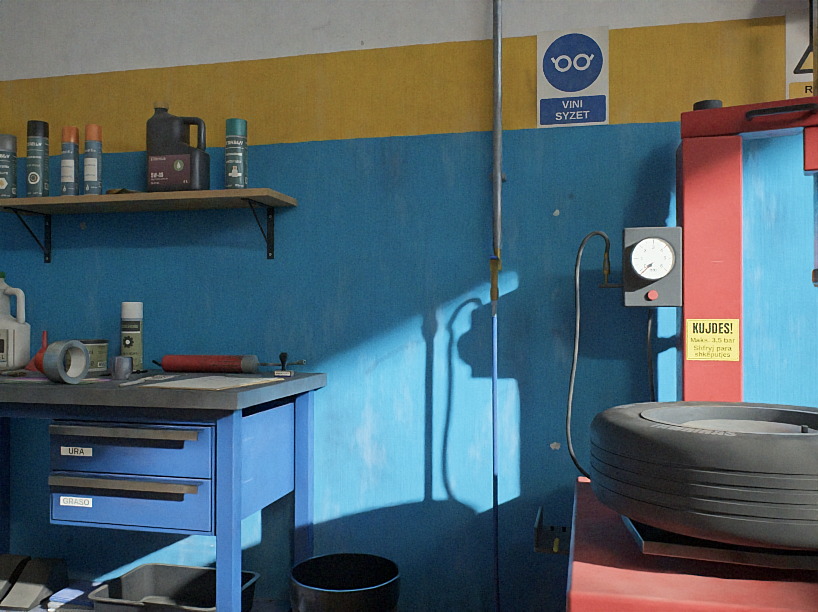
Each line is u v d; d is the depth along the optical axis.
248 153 2.364
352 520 2.272
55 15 2.538
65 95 2.525
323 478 2.295
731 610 1.127
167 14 2.437
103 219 2.486
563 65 2.133
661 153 2.070
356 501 2.269
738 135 1.813
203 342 2.395
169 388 1.786
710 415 1.583
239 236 2.369
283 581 2.323
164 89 2.437
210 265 2.392
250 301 2.358
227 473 1.756
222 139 2.386
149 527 1.809
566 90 2.130
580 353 2.117
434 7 2.226
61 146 2.319
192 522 1.776
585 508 1.689
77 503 1.851
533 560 2.142
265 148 2.351
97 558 2.480
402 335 2.240
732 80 2.028
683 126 1.877
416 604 2.222
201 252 2.400
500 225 2.125
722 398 1.812
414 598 2.224
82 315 2.502
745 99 2.020
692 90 2.052
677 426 1.314
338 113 2.294
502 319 2.170
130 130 2.465
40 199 2.287
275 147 2.343
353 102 2.283
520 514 2.152
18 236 2.565
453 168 2.208
